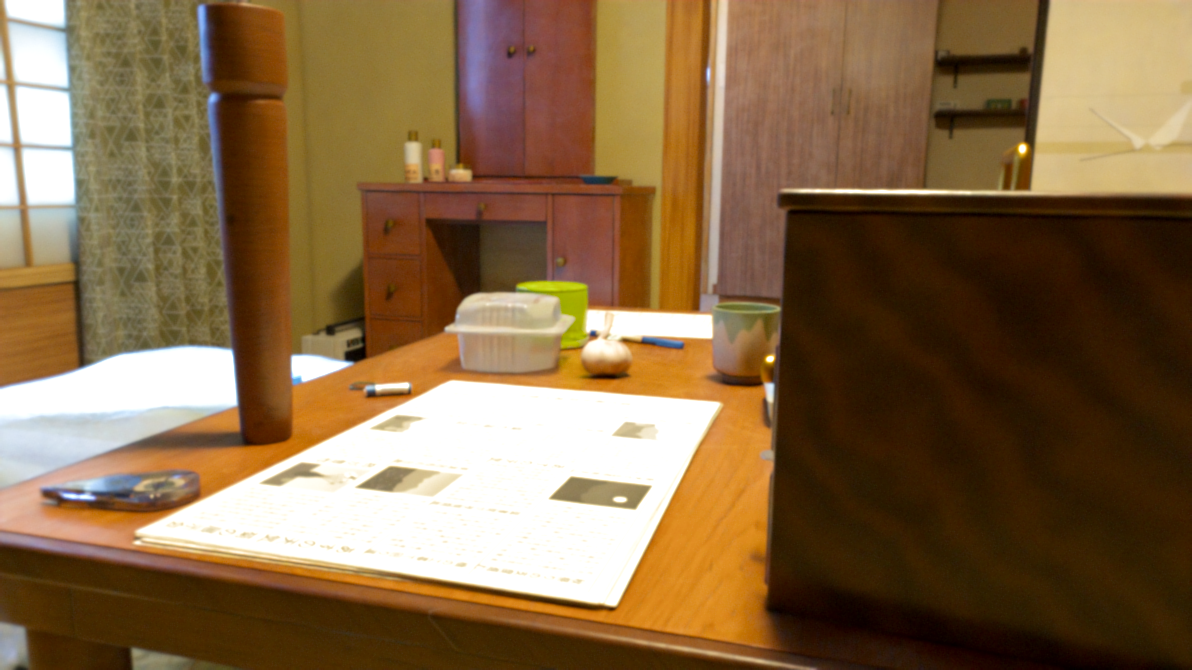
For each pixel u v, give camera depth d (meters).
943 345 0.371
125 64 2.090
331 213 2.947
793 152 4.215
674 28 2.496
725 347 0.893
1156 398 0.344
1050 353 0.356
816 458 0.399
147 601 0.511
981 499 0.375
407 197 2.423
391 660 0.469
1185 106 2.180
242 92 0.624
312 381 0.896
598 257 2.280
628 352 0.931
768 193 4.283
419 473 0.601
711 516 0.540
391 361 1.002
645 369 0.974
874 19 4.009
